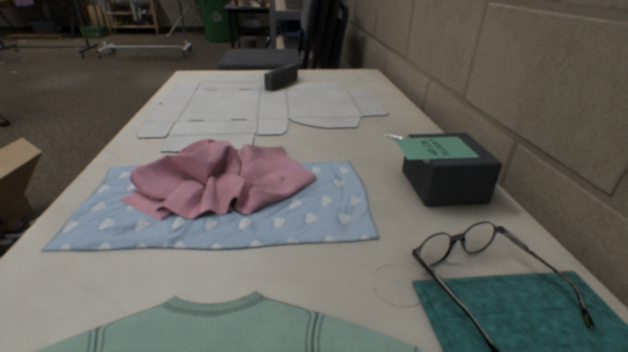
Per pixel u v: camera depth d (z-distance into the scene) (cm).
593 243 47.0
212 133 79.4
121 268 43.9
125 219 52.1
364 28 162.9
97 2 623.6
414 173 59.8
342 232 50.1
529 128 58.2
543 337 35.9
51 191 193.5
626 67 41.7
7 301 39.4
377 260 45.7
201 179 58.0
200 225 51.1
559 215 52.6
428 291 40.8
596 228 46.5
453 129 83.7
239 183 56.5
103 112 299.3
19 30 649.7
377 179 63.3
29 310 38.4
